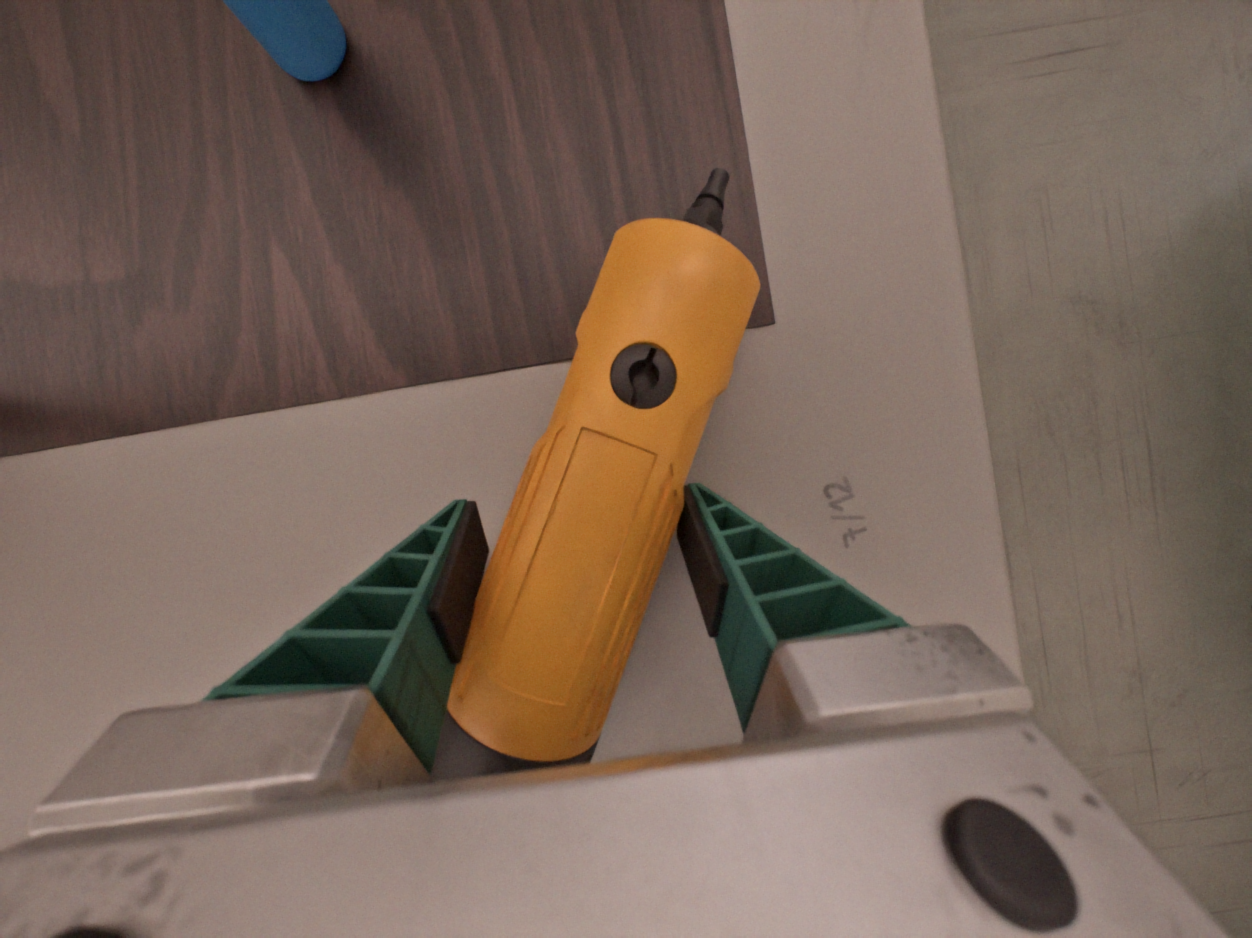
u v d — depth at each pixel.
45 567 0.127
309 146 0.121
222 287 0.123
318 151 0.121
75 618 0.127
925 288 0.121
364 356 0.123
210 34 0.121
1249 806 0.969
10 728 0.128
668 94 0.119
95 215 0.123
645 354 0.078
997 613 0.122
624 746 0.125
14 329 0.124
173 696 0.127
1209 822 0.971
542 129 0.120
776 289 0.121
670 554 0.124
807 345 0.122
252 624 0.126
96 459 0.126
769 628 0.059
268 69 0.121
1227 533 0.955
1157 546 0.958
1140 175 0.939
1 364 0.124
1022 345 0.952
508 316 0.122
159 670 0.127
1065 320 0.950
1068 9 0.933
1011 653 0.123
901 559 0.123
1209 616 0.960
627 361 0.078
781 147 0.120
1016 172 0.944
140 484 0.126
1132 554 0.959
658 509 0.083
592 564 0.078
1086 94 0.937
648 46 0.119
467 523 0.087
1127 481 0.956
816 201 0.121
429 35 0.120
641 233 0.082
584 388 0.081
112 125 0.122
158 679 0.127
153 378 0.124
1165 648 0.963
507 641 0.078
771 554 0.074
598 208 0.121
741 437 0.122
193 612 0.126
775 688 0.054
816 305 0.121
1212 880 0.974
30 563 0.127
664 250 0.079
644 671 0.125
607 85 0.120
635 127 0.120
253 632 0.126
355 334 0.122
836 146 0.120
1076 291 0.948
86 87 0.122
